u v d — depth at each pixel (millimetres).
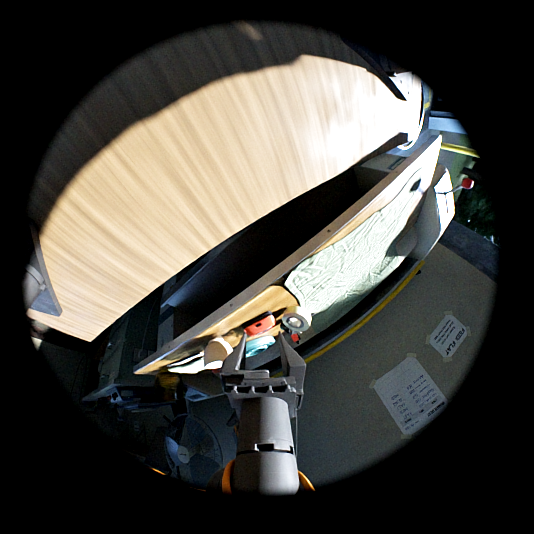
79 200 76
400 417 245
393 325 476
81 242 96
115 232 112
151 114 69
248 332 224
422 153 143
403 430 205
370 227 202
